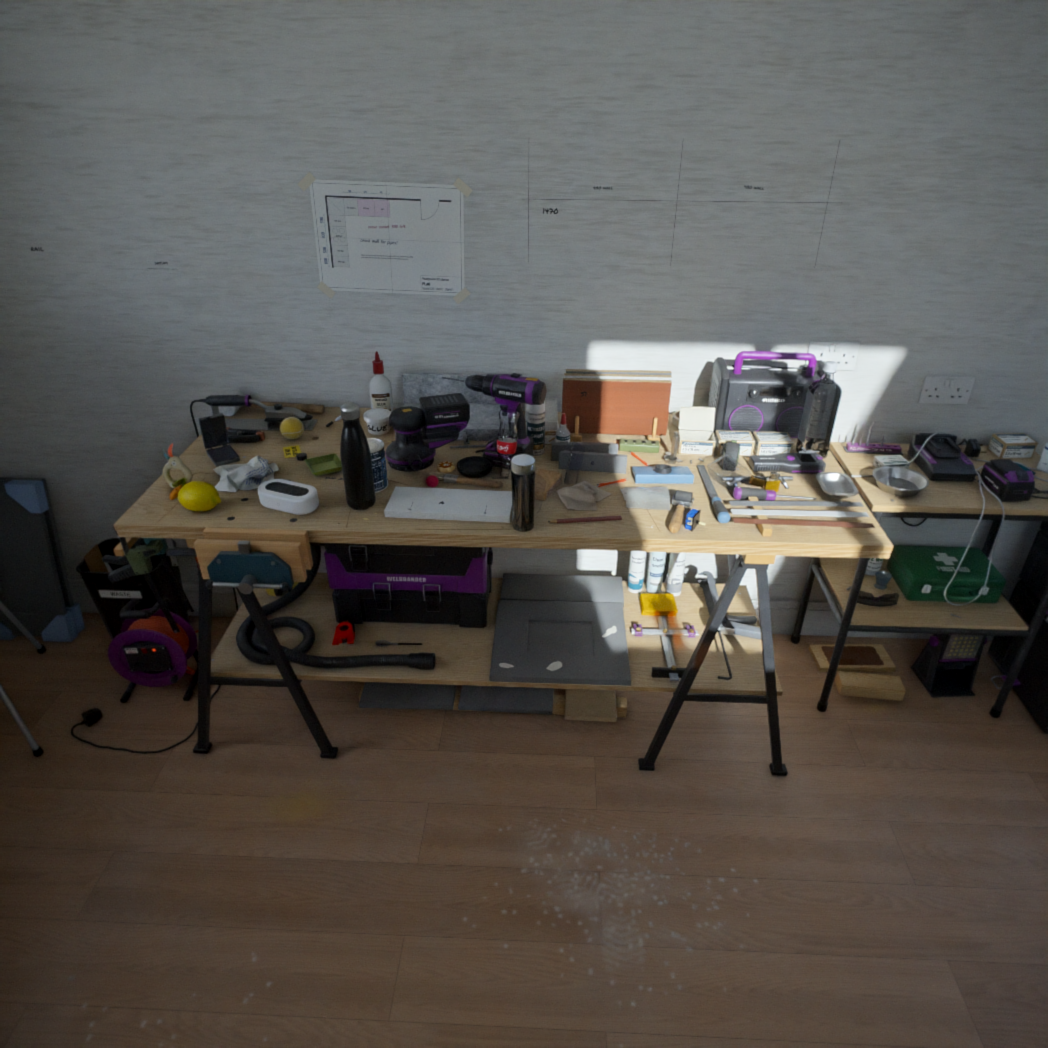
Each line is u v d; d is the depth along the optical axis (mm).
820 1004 1696
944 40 1834
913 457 2245
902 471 2150
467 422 2017
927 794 2181
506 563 2692
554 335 2255
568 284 2175
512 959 1777
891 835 2065
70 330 2312
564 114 1952
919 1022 1665
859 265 2113
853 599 2219
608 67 1894
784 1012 1681
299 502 1794
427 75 1920
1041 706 2376
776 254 2108
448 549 2190
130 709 2449
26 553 2609
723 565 2656
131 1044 1621
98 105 1988
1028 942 1817
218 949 1794
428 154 2014
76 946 1798
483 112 1957
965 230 2054
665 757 2292
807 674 2603
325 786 2195
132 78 1952
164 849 2019
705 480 1961
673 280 2157
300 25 1876
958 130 1932
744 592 2500
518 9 1839
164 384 2391
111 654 2406
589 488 1932
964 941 1818
